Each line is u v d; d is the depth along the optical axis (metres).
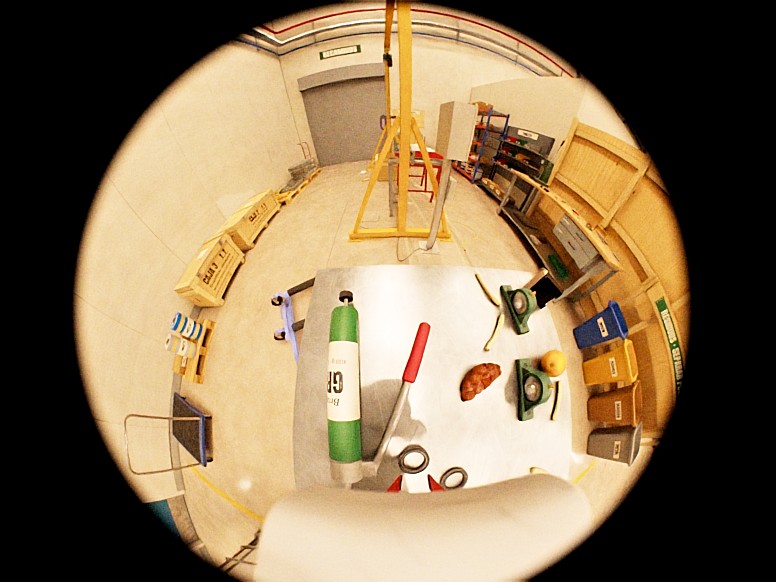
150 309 0.608
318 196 2.551
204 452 0.518
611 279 0.615
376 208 2.090
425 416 0.234
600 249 0.498
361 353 0.295
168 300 0.880
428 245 1.562
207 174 0.987
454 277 0.368
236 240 1.659
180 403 0.677
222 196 1.460
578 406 0.649
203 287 1.114
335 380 0.222
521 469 0.143
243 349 1.169
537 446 0.159
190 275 0.992
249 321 1.309
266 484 0.589
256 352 1.156
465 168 2.958
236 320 1.324
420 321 0.319
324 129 2.856
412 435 0.219
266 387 1.013
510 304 0.311
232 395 0.953
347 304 0.314
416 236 1.692
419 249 1.613
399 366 0.280
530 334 0.283
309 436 0.220
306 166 2.846
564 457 0.115
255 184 2.132
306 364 0.287
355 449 0.178
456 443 0.203
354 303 0.346
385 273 0.381
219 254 1.301
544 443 0.157
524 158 1.270
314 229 1.932
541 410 0.198
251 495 0.487
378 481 0.178
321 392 0.261
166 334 0.830
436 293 0.348
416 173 3.017
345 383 0.221
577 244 0.756
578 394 0.707
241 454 0.693
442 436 0.213
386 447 0.193
